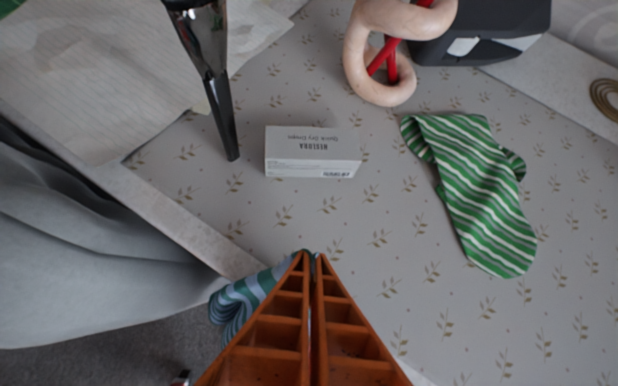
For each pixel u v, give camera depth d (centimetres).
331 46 34.3
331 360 7.5
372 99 30.4
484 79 35.8
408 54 35.6
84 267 21.2
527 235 27.2
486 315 24.1
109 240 23.0
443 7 22.5
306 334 8.1
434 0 23.9
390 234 25.8
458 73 35.6
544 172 31.2
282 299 9.5
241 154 26.9
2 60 26.9
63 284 20.0
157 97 27.5
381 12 23.0
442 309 23.8
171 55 30.1
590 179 31.8
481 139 30.2
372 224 25.9
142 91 27.5
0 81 26.2
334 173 26.3
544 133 33.6
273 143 24.0
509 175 28.5
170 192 24.5
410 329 22.8
